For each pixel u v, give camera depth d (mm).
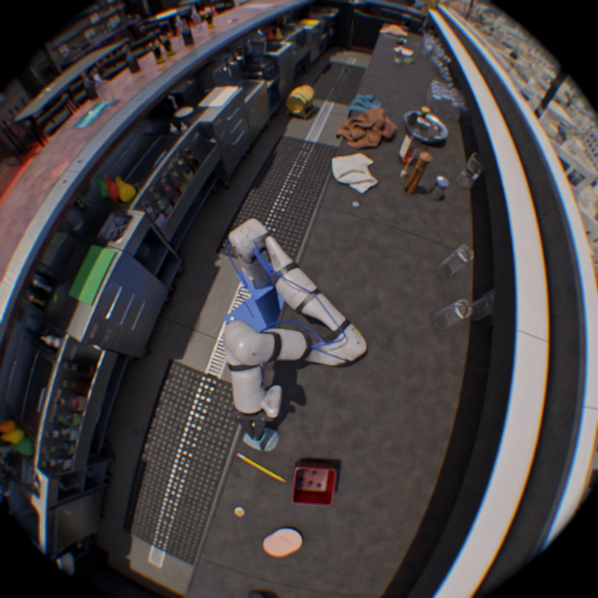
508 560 267
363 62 3189
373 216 997
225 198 2159
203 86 1659
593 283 421
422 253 941
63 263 1130
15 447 694
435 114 1283
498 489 380
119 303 1235
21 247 789
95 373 1154
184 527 1303
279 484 691
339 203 1018
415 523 620
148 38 2054
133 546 1202
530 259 567
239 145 1977
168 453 1491
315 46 2678
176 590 1073
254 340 497
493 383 535
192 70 1304
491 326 840
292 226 2041
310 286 712
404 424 743
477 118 871
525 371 468
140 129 1486
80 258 1150
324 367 812
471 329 839
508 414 440
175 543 1248
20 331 1009
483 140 816
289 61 2164
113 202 1269
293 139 2405
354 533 623
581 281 428
